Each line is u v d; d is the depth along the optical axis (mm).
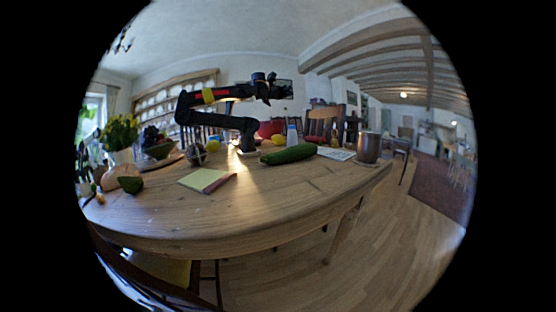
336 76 2744
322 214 162
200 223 125
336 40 1206
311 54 1975
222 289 367
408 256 251
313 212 152
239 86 362
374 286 229
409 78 1149
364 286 270
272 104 2721
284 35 1494
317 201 167
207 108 2170
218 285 308
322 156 388
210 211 151
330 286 369
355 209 355
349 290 293
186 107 267
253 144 451
